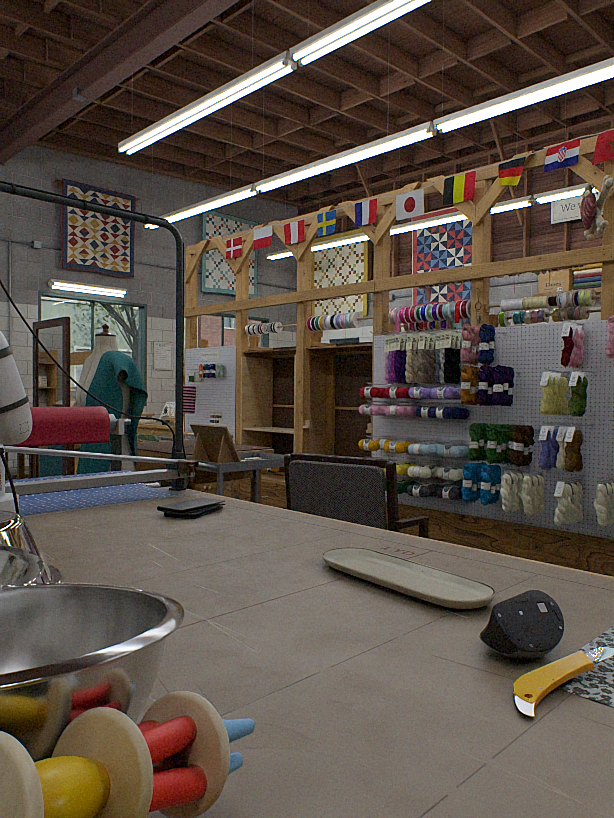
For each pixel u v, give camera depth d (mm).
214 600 983
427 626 884
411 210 4435
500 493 4031
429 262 10366
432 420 4390
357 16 4004
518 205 7806
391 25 6572
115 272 9838
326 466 2859
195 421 6421
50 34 6174
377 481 2736
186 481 3212
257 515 1658
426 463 4430
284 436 6081
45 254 9153
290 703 661
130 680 434
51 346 3522
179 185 10729
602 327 3570
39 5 6052
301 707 653
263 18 6394
